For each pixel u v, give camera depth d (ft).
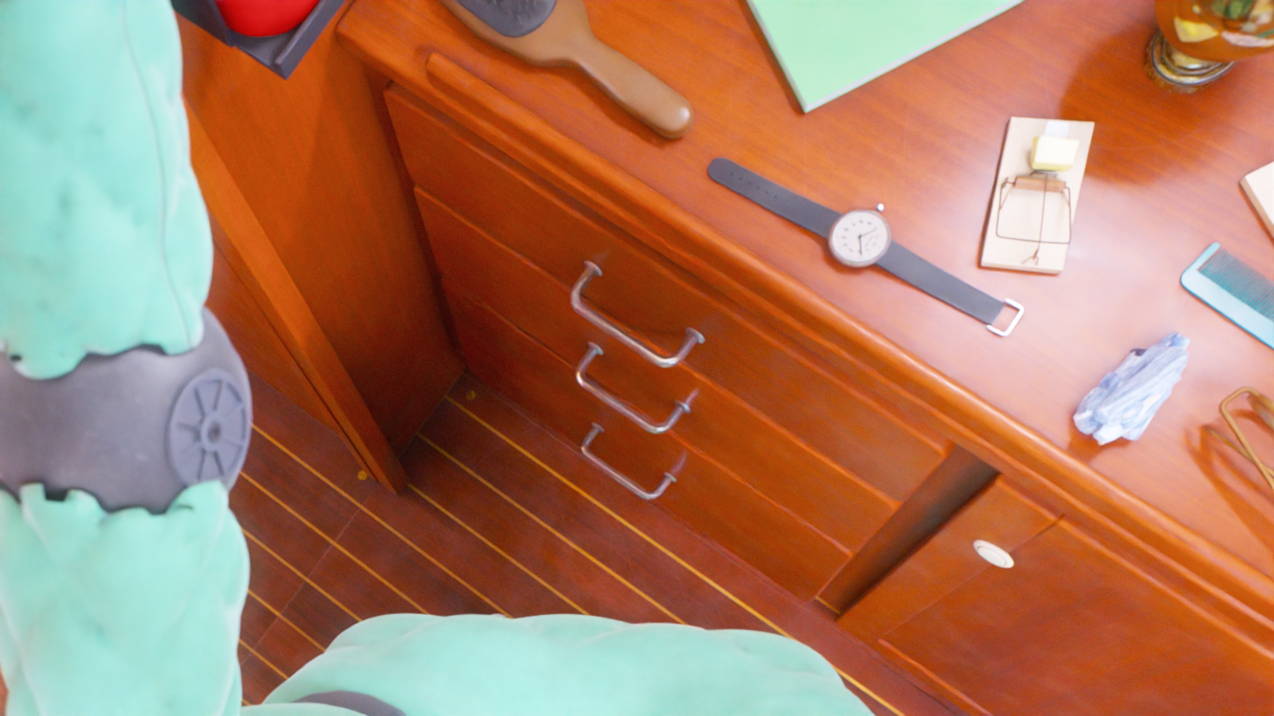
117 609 1.552
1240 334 2.712
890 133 2.892
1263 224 2.722
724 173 2.953
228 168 3.220
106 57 1.295
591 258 3.325
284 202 3.547
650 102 2.953
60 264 1.377
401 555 5.743
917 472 3.126
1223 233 2.735
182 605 1.591
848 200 2.900
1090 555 2.905
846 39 2.895
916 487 3.222
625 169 3.011
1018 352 2.799
